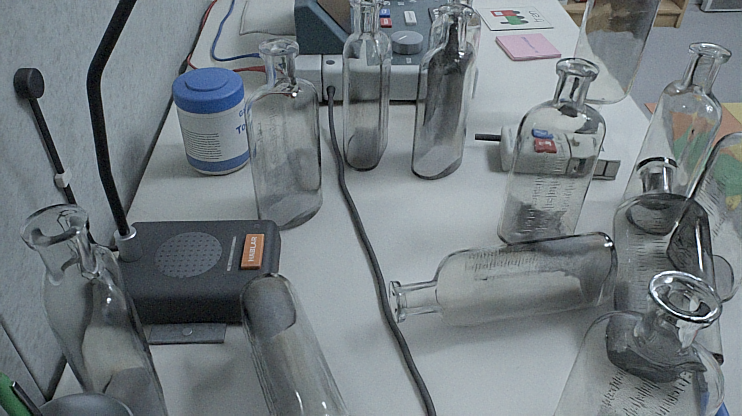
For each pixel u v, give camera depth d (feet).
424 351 1.578
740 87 7.897
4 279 1.344
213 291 1.573
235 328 1.622
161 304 1.567
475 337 1.617
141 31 2.303
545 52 2.936
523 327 1.647
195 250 1.681
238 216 1.976
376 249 1.871
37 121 1.484
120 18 1.224
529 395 1.483
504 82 2.734
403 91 2.506
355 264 1.818
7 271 1.356
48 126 1.557
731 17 9.741
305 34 2.461
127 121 2.136
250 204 2.025
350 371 1.525
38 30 1.513
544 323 1.659
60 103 1.626
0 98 1.339
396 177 2.161
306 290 1.733
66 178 1.598
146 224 1.766
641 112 2.556
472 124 2.450
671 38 9.050
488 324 1.652
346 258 1.837
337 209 2.015
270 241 1.730
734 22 9.583
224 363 1.535
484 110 2.538
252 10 3.309
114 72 2.020
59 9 1.629
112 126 1.995
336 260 1.830
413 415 1.434
